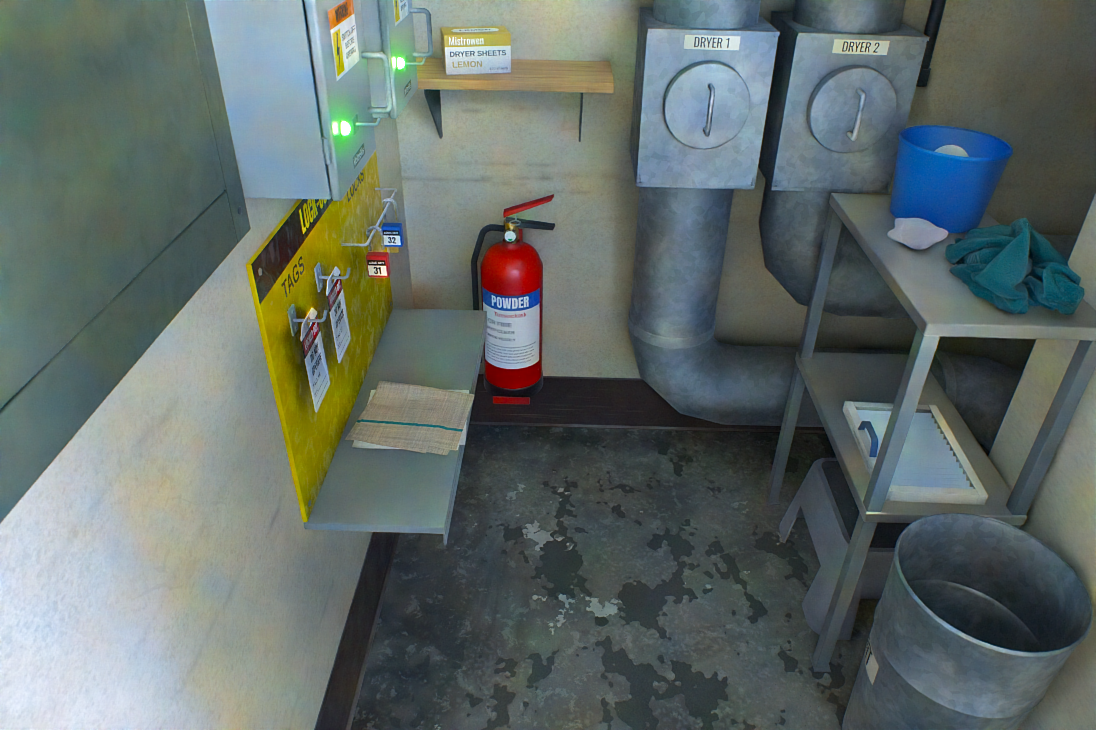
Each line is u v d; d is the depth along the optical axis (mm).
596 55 1647
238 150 892
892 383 1628
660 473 2026
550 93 1693
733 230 1859
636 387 2110
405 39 1247
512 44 1639
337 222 1282
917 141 1437
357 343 1428
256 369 979
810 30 1404
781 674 1531
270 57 834
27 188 488
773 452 2104
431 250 1906
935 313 1125
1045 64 1631
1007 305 1120
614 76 1670
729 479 2010
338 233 1290
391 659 1546
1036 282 1145
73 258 537
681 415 2158
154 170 641
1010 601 1281
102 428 650
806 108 1460
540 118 1723
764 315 1984
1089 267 1184
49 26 503
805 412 1866
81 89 539
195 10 703
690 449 2109
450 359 1552
